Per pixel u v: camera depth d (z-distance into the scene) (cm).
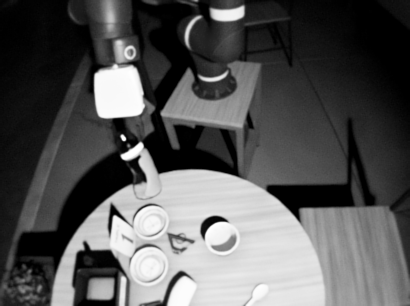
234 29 80.3
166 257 68.6
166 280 64.8
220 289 61.9
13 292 84.5
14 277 88.7
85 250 72.2
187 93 126.2
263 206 73.9
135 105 58.4
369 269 83.1
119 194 82.5
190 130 191.0
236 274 63.7
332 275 84.3
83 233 75.6
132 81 56.2
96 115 61.1
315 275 60.5
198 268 65.8
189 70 137.7
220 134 158.4
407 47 182.2
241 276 63.2
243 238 69.1
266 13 203.7
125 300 59.5
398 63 206.1
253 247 67.3
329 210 99.0
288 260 63.9
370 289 79.0
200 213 75.2
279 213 71.9
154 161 177.1
